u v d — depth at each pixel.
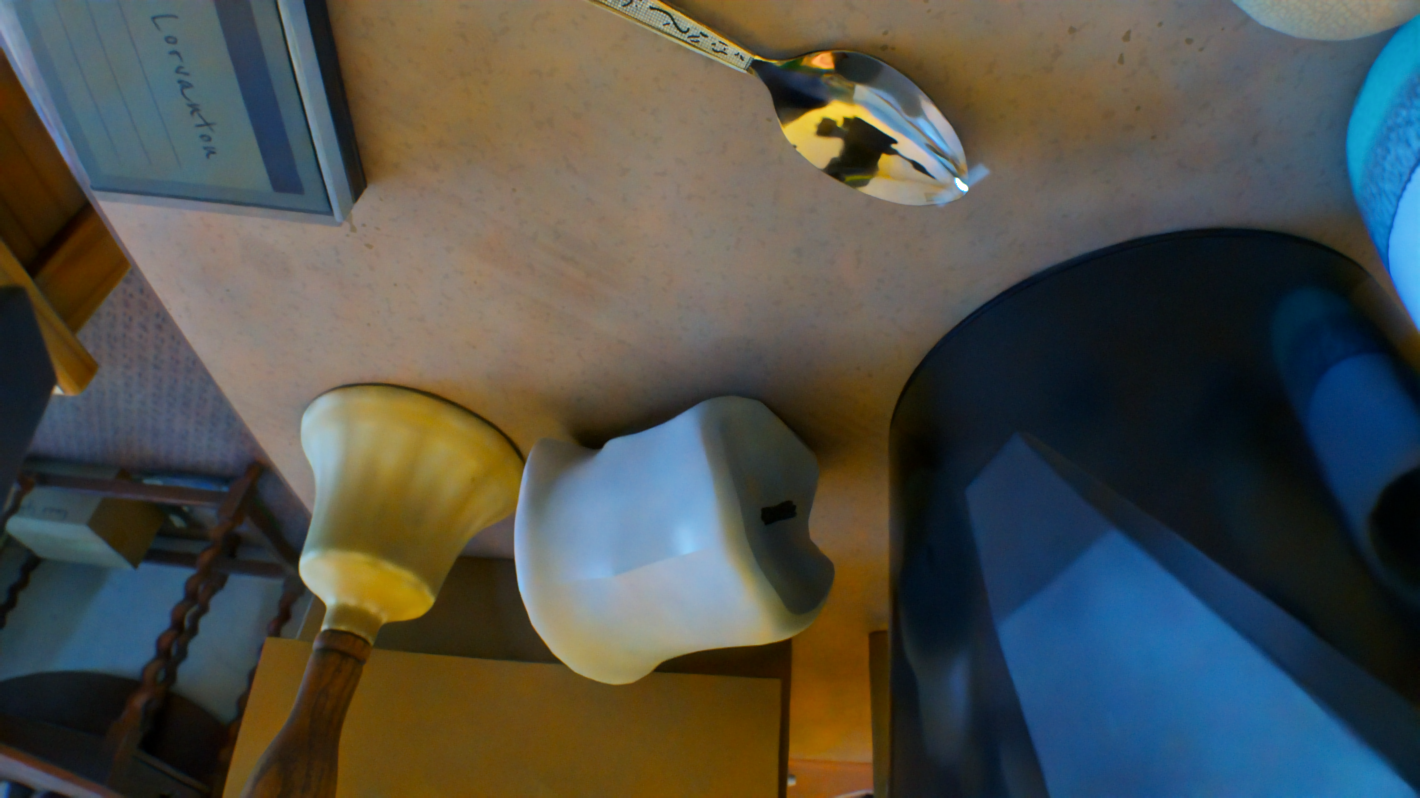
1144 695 0.058
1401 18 0.104
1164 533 0.062
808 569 0.225
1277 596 0.112
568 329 0.219
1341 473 0.122
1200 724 0.053
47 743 1.204
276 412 0.260
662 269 0.200
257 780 0.188
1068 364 0.166
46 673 1.660
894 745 0.168
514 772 0.254
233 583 1.893
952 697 0.147
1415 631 0.101
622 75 0.160
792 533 0.229
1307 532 0.117
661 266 0.199
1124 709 0.059
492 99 0.166
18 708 1.595
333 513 0.233
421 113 0.169
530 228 0.193
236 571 1.811
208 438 1.573
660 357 0.225
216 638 1.791
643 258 0.197
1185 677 0.055
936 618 0.163
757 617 0.190
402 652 0.276
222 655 1.763
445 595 0.316
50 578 1.882
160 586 1.881
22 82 0.166
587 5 0.149
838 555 0.304
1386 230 0.134
